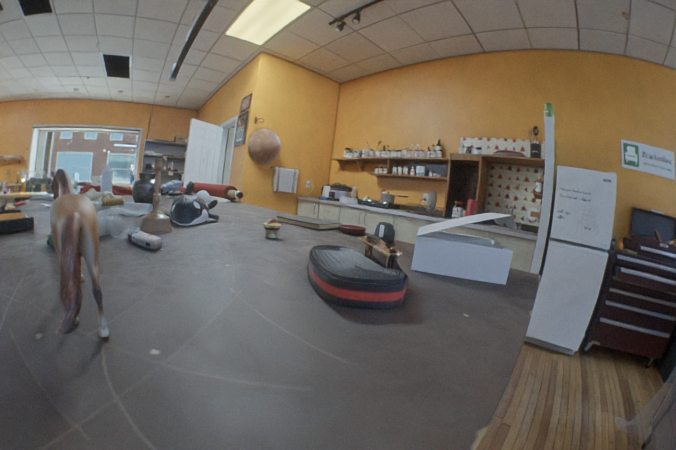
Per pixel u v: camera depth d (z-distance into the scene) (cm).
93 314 18.1
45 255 26.0
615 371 87.8
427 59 280.7
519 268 172.1
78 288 11.9
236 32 250.0
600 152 144.6
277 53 311.9
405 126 319.5
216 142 403.4
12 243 23.8
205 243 55.9
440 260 51.4
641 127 99.6
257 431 11.8
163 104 524.9
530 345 157.2
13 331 8.6
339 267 35.8
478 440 10.9
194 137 356.9
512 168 220.1
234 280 36.7
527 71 191.1
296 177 380.2
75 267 11.8
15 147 252.9
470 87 246.8
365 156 352.5
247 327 24.3
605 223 112.9
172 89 430.9
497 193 234.3
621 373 81.8
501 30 173.3
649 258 85.7
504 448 67.6
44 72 188.3
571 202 135.1
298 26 241.6
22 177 171.1
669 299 61.6
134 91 407.5
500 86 219.1
